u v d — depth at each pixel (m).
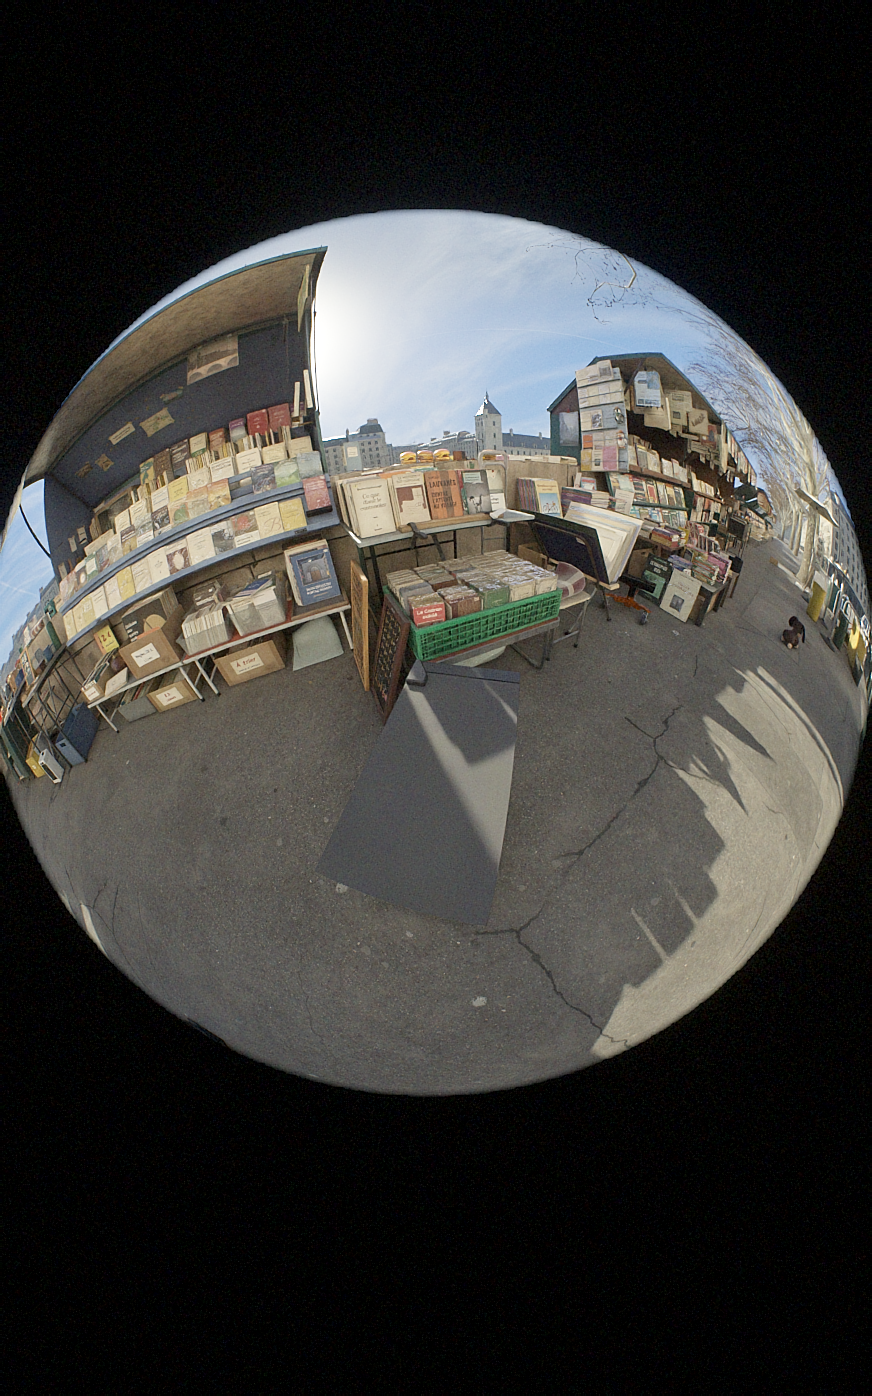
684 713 0.902
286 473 1.092
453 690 0.639
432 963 0.415
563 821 0.692
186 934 0.335
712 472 2.591
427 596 0.875
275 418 1.238
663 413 1.128
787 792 0.383
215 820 0.722
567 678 1.168
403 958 0.428
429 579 0.998
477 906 0.290
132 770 0.833
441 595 0.893
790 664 0.905
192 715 1.150
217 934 0.387
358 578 1.017
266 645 1.299
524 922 0.480
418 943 0.463
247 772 0.897
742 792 0.535
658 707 0.958
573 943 0.398
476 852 0.357
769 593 1.816
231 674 1.290
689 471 2.849
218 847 0.642
